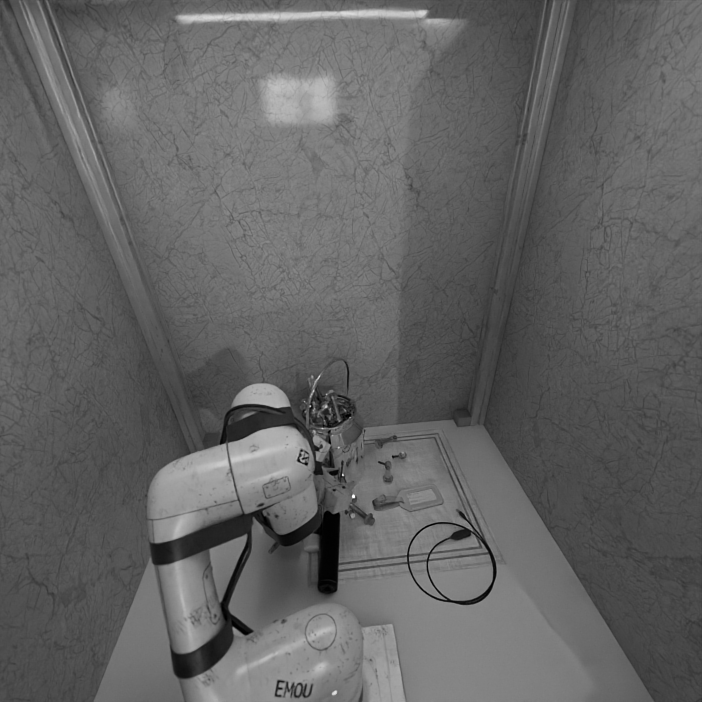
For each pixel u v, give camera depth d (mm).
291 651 341
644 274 476
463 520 774
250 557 723
